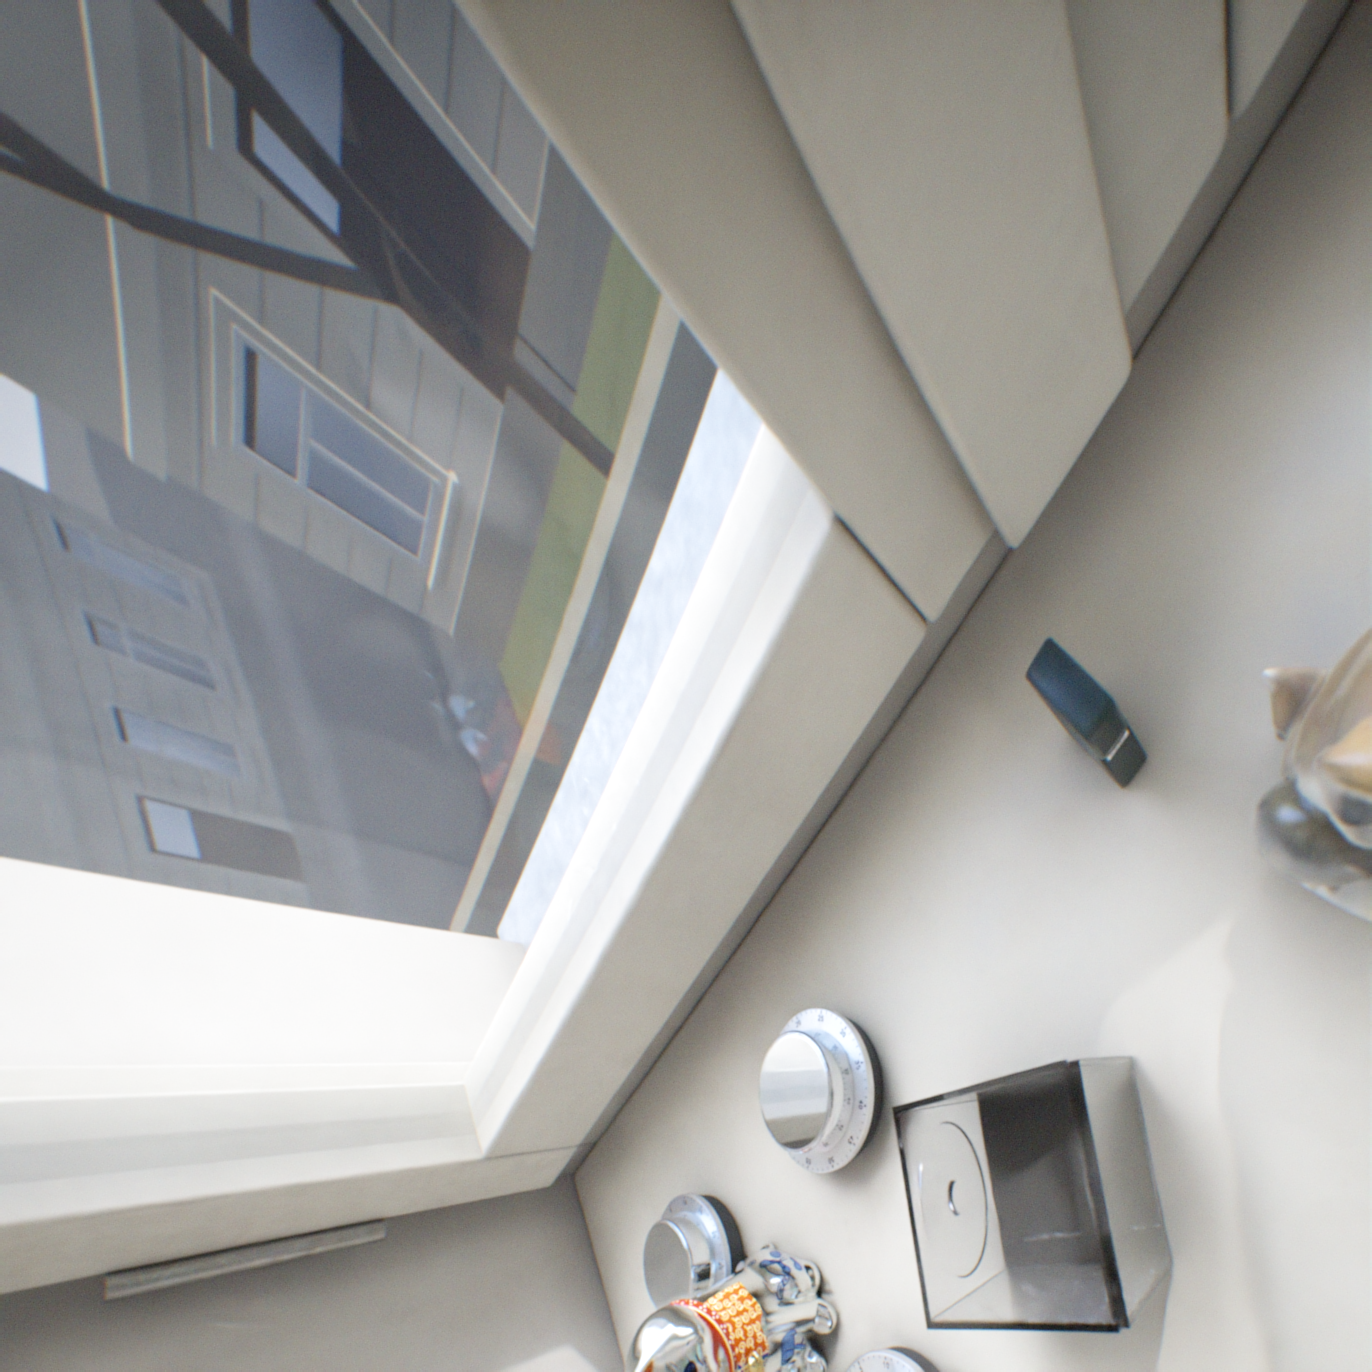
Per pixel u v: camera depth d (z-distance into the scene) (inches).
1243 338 9.54
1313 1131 9.09
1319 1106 9.04
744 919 16.04
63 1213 12.34
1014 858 11.67
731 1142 17.06
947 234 6.86
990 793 11.93
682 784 11.11
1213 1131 9.82
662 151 6.04
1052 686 8.93
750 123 6.18
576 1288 21.06
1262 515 9.36
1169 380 10.07
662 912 12.88
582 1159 22.21
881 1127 13.82
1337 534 8.90
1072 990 11.07
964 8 6.03
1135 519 10.33
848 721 11.46
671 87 5.87
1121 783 10.22
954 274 7.10
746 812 11.90
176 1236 13.85
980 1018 12.20
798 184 6.54
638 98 5.83
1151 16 7.24
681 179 6.18
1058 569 11.07
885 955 13.59
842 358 7.56
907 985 13.25
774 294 6.93
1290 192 9.31
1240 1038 9.56
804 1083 13.07
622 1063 16.65
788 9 5.54
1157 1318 10.42
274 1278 16.45
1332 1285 9.05
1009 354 7.90
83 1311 14.63
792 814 12.55
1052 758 11.18
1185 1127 10.05
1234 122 9.21
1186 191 8.41
